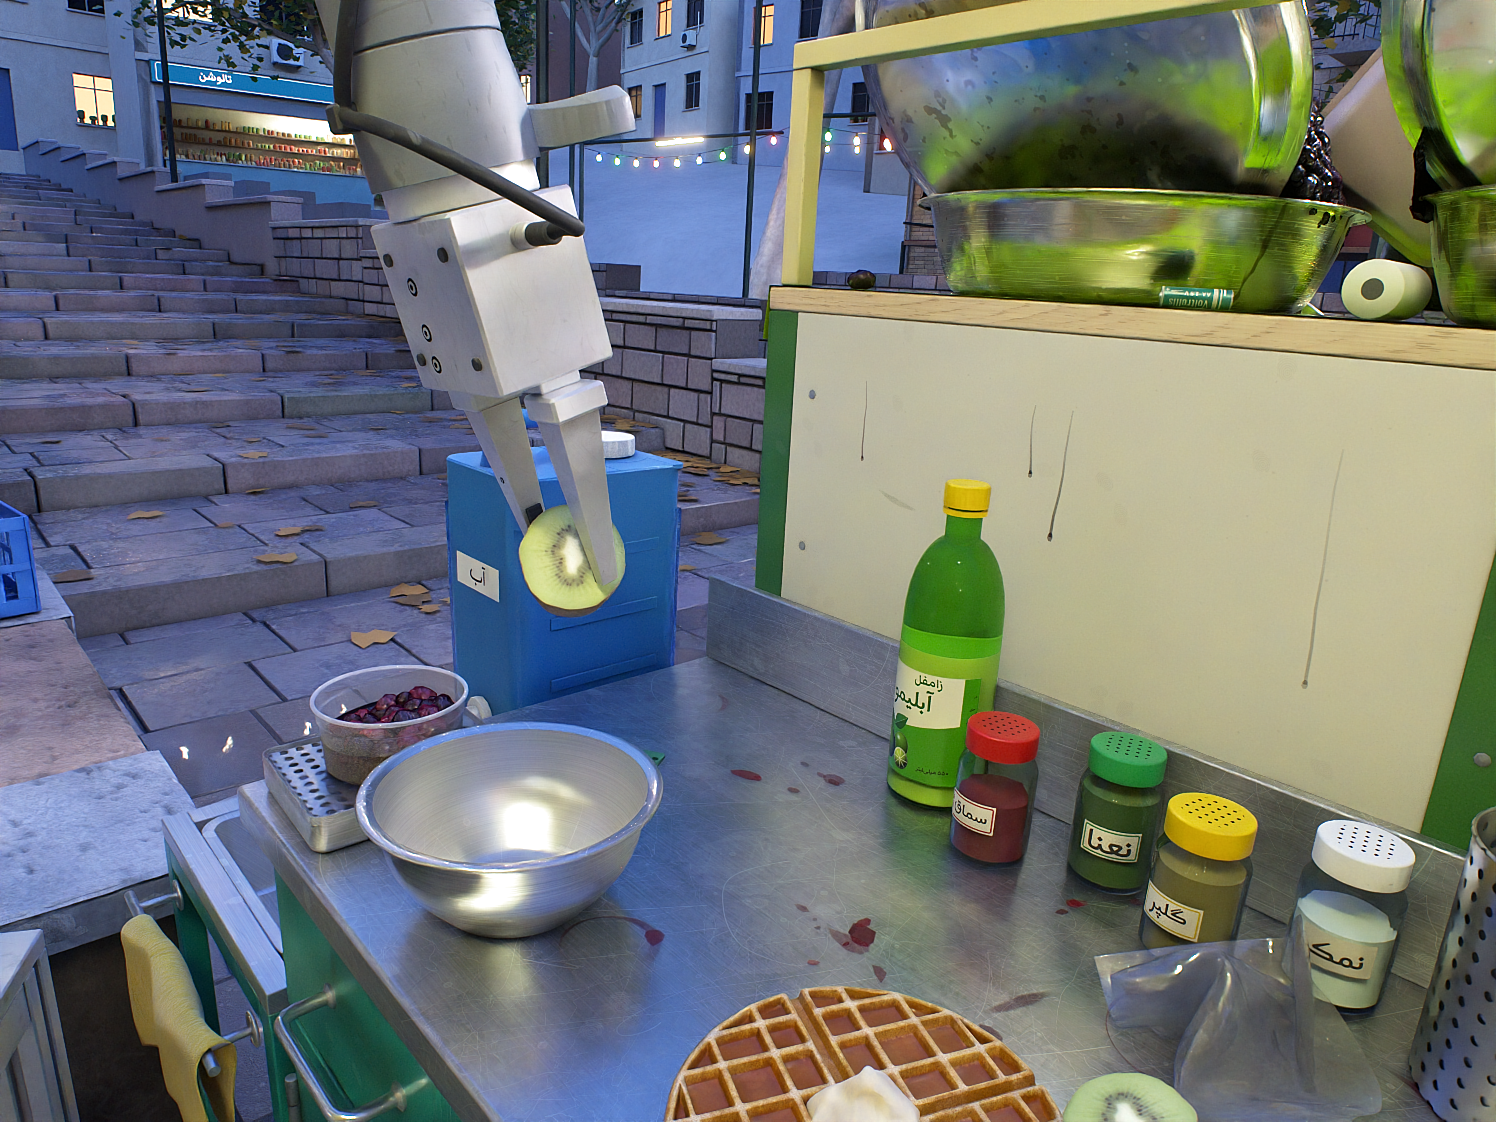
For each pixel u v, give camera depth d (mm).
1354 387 578
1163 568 682
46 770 1360
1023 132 804
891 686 803
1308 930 521
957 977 535
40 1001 725
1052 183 824
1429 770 578
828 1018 482
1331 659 610
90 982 1134
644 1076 457
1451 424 544
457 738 624
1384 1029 508
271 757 683
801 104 866
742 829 671
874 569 880
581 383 440
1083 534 723
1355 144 802
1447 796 571
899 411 833
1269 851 594
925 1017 480
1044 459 738
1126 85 717
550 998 503
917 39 768
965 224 838
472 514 889
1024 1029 499
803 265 903
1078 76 735
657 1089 450
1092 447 708
